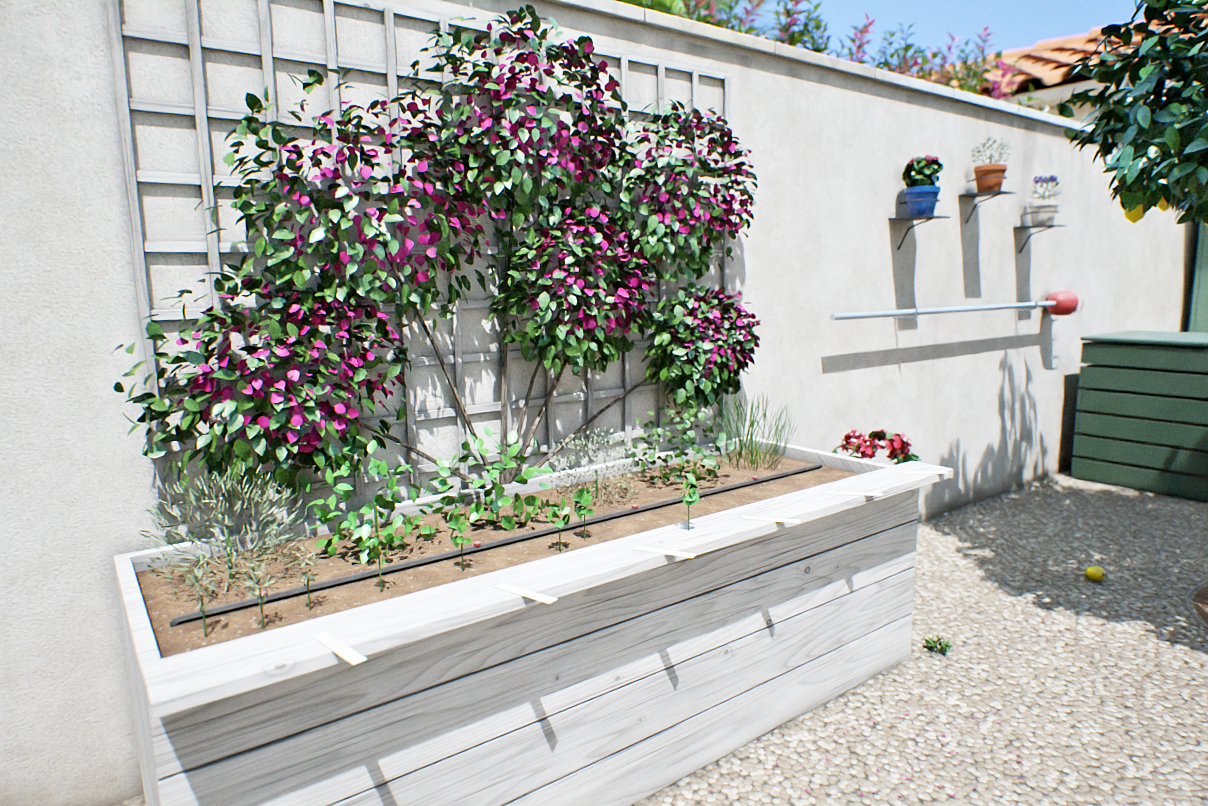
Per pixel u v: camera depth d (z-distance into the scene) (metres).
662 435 2.555
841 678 2.125
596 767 1.617
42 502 1.573
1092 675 2.207
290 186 1.751
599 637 1.579
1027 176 3.859
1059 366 4.334
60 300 1.552
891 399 3.366
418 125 1.954
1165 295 5.196
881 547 2.166
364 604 1.458
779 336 2.875
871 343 3.228
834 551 2.033
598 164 2.187
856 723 1.993
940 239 3.449
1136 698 2.080
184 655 1.128
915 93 3.207
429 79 1.945
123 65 1.551
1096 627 2.508
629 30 2.307
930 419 3.578
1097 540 3.333
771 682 1.939
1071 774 1.768
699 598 1.744
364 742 1.294
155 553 1.657
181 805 1.130
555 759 1.548
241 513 1.791
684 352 2.389
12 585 1.559
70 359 1.574
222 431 1.709
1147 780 1.740
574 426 2.360
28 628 1.584
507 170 1.979
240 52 1.685
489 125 1.912
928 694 2.125
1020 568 3.031
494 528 1.901
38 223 1.515
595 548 1.560
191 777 1.134
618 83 2.162
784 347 2.899
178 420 1.707
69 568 1.615
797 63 2.759
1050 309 4.050
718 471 2.433
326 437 1.909
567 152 2.062
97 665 1.667
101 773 1.696
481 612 1.286
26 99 1.480
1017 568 3.031
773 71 2.691
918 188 3.083
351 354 1.902
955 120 3.410
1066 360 4.380
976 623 2.556
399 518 1.645
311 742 1.239
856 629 2.140
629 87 2.331
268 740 1.197
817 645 2.038
